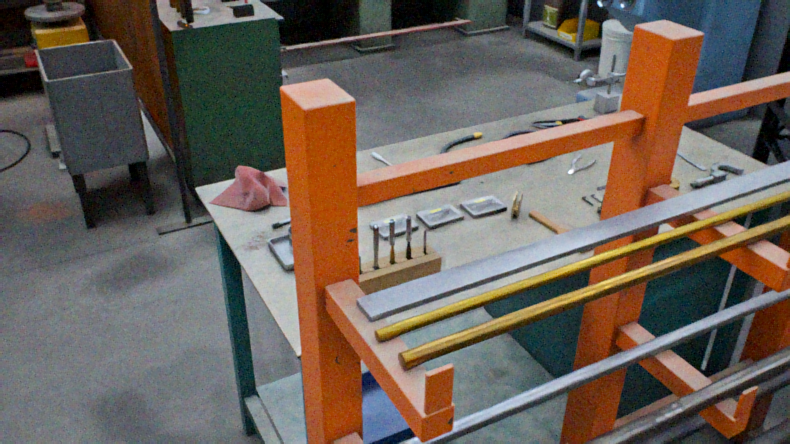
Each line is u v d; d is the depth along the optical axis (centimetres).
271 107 355.5
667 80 133.4
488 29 616.8
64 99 309.6
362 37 552.2
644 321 208.9
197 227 346.3
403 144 218.4
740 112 460.1
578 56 553.6
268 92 351.0
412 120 457.5
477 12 605.3
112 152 330.3
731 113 456.1
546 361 237.2
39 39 381.7
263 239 172.6
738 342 278.0
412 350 100.2
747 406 140.2
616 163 149.9
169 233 341.6
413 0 662.2
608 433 132.9
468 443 211.6
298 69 536.6
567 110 242.0
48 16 378.8
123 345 273.9
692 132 227.5
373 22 563.5
